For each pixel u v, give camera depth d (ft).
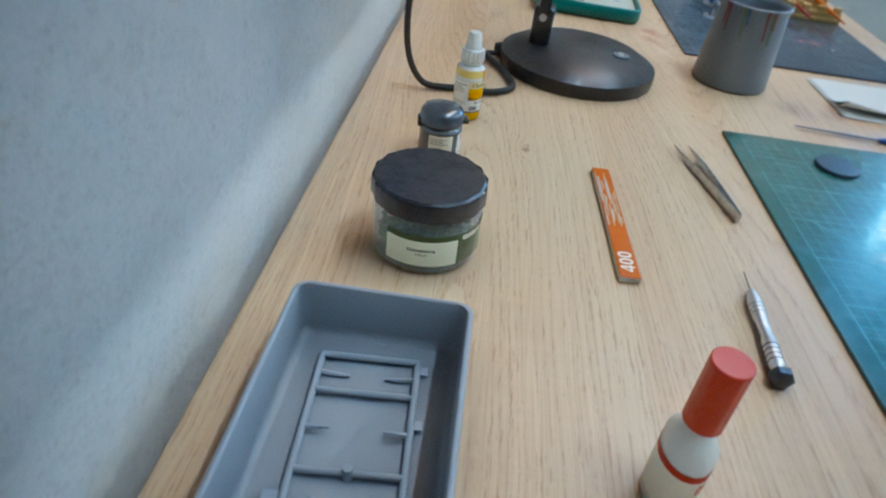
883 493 0.992
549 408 1.045
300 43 1.384
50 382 0.676
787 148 1.970
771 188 1.744
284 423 0.947
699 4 3.271
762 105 2.265
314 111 1.583
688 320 1.268
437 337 1.095
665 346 1.199
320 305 1.073
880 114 2.332
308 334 1.094
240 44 1.054
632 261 1.377
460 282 1.274
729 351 0.789
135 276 0.822
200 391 0.985
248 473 0.873
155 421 0.943
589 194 1.615
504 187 1.590
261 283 1.198
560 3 2.832
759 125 2.115
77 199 0.676
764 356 1.211
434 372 1.063
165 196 0.871
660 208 1.603
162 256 0.888
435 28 2.486
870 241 1.583
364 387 1.019
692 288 1.353
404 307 1.061
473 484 0.916
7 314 0.595
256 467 0.884
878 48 3.063
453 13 2.666
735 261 1.455
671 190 1.685
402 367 1.063
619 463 0.976
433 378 1.052
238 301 1.230
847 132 2.162
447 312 1.060
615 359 1.154
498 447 0.972
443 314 1.063
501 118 1.908
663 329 1.237
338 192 1.478
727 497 0.951
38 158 0.606
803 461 1.022
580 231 1.474
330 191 1.477
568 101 2.075
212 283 1.085
